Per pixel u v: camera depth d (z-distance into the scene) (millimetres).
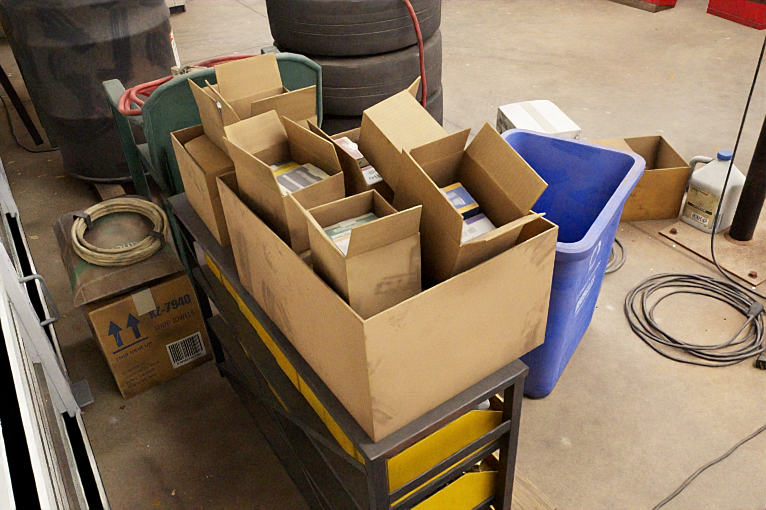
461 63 3838
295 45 2224
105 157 2615
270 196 1005
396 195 963
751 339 1906
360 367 883
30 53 2419
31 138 3288
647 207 2404
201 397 1840
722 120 3074
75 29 2320
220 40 4402
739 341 1901
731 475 1559
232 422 1762
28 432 946
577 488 1551
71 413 1779
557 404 1758
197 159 1374
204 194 1341
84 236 1735
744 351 1857
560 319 1563
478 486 1238
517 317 1017
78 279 1637
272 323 1178
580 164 1799
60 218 1869
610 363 1868
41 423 1260
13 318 1488
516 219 934
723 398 1747
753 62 3631
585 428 1690
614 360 1876
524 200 914
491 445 1182
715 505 1499
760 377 1799
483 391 1025
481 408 1192
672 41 3963
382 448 948
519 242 1052
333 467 1162
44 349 1644
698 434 1658
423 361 927
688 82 3452
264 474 1625
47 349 1649
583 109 3246
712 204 2271
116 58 2421
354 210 956
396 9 2126
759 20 4026
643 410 1727
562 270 1456
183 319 1827
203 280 1618
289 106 1156
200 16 4885
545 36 4148
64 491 1337
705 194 2278
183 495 1588
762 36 3956
